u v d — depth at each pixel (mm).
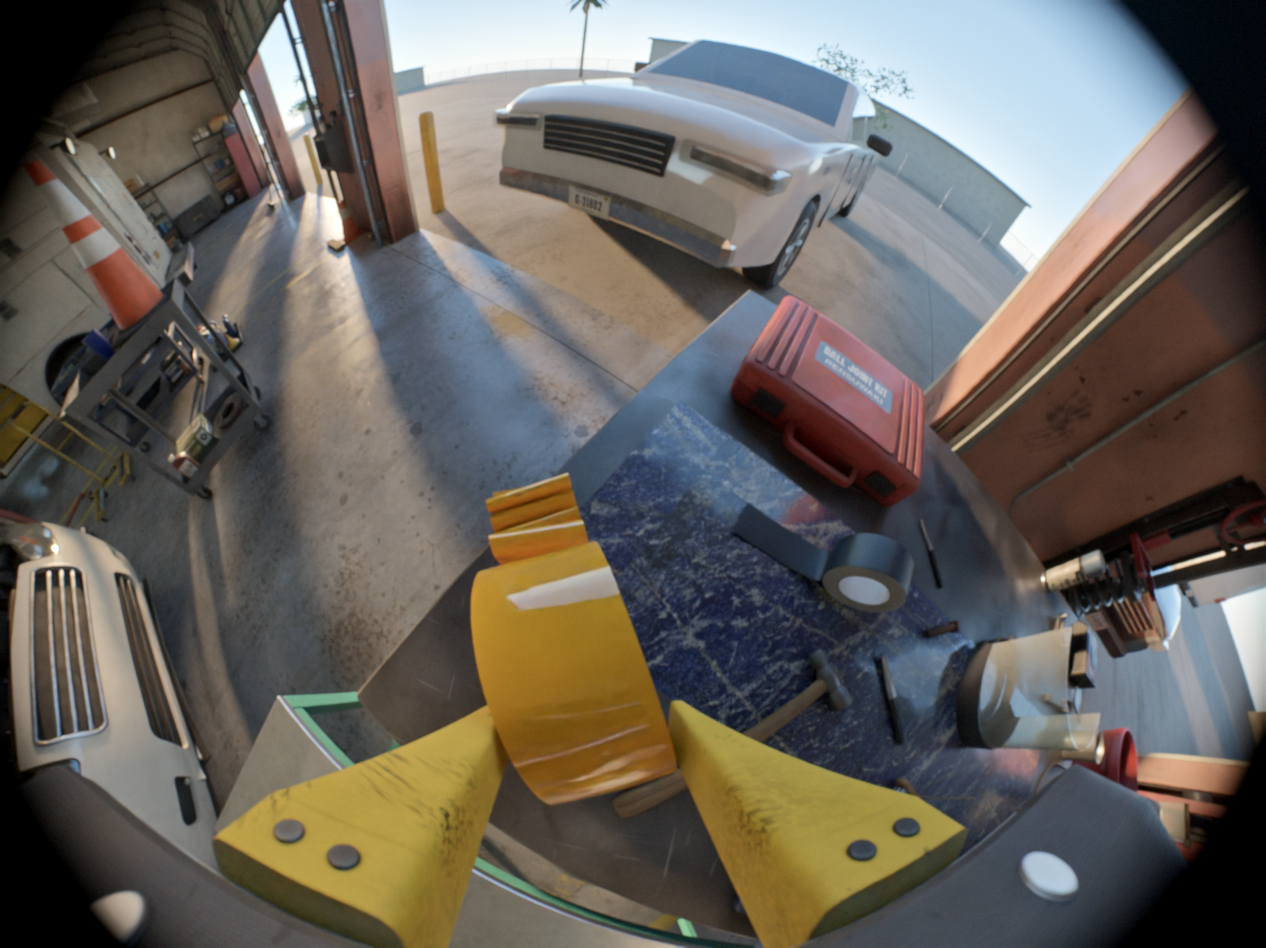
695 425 562
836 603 460
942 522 549
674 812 317
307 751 281
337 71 797
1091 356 361
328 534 1277
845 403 511
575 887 767
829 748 361
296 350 1708
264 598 1071
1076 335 351
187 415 1362
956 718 369
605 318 2004
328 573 1205
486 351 1806
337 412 1546
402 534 1341
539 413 1668
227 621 954
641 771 75
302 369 1645
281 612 1071
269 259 2285
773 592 460
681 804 323
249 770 225
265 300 1946
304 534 1251
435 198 2433
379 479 1428
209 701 731
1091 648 368
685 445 544
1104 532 489
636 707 74
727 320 692
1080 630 422
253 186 3653
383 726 317
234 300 1956
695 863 278
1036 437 623
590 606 86
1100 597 435
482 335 1856
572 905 261
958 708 374
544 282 2114
